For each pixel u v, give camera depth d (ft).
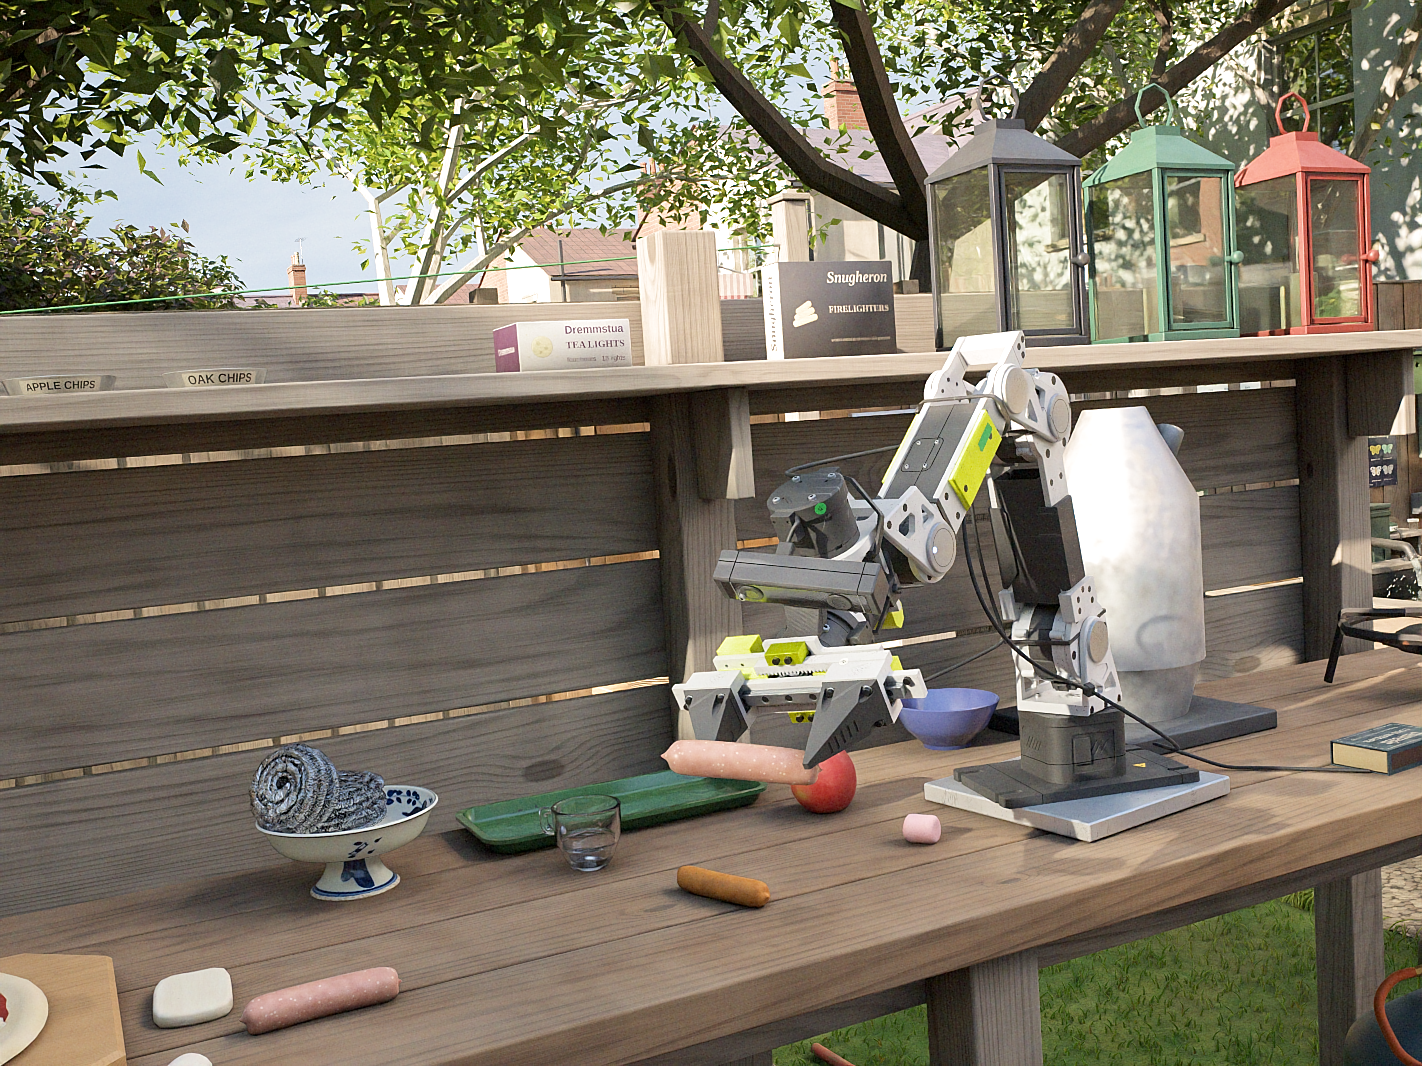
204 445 4.482
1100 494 5.097
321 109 16.264
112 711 4.393
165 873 4.484
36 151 16.771
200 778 4.520
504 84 16.325
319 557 4.660
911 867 3.948
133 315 4.372
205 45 53.437
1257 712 5.217
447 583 4.867
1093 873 3.773
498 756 4.971
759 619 5.425
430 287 50.872
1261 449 6.608
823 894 3.758
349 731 15.840
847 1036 9.301
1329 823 4.090
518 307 4.934
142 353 4.388
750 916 3.629
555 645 5.050
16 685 4.267
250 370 4.030
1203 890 3.872
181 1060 2.805
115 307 59.245
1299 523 6.744
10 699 4.261
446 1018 3.117
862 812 4.513
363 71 19.165
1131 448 5.133
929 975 3.462
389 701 4.787
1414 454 23.738
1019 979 3.696
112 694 4.390
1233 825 4.104
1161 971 9.993
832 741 3.014
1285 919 10.806
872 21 32.072
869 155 46.509
